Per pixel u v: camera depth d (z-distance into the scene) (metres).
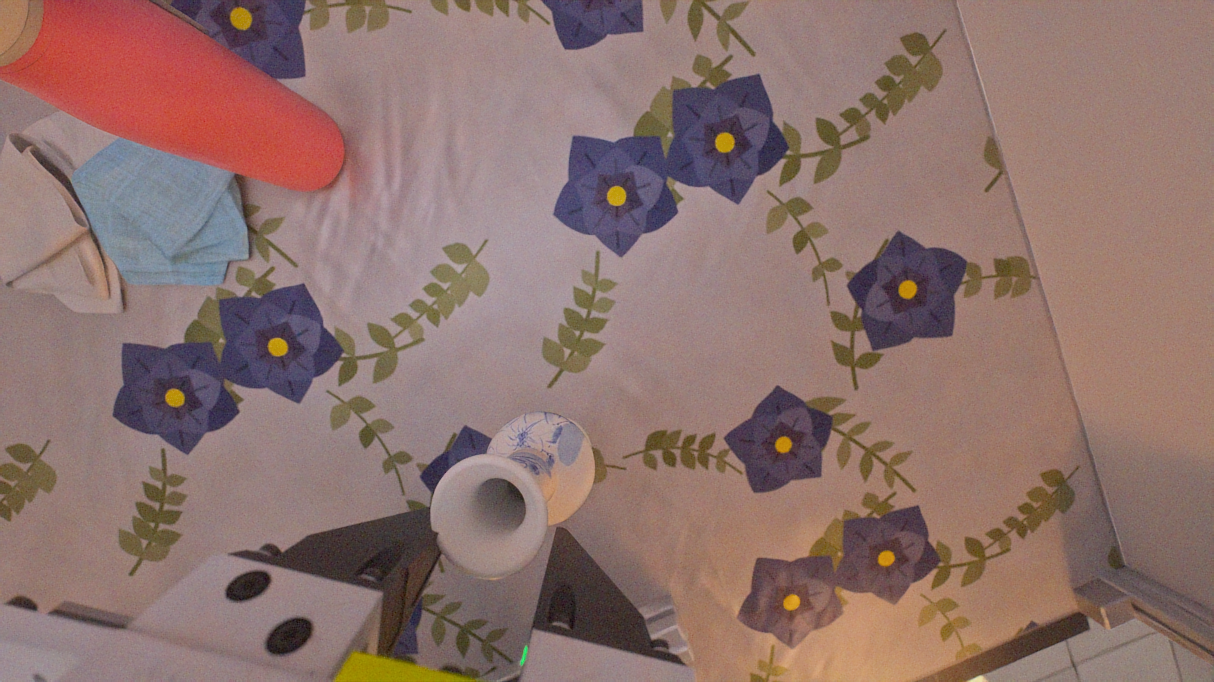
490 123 0.358
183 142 0.237
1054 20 0.303
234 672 0.083
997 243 0.387
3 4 0.156
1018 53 0.333
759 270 0.382
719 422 0.399
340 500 0.395
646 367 0.390
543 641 0.104
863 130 0.370
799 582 0.424
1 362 0.368
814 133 0.369
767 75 0.361
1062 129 0.327
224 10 0.340
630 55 0.355
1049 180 0.350
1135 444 0.375
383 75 0.350
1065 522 0.426
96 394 0.375
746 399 0.397
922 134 0.372
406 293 0.373
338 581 0.107
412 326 0.377
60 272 0.345
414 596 0.137
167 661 0.082
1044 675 1.297
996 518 0.423
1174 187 0.282
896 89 0.366
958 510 0.420
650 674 0.103
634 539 0.411
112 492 0.387
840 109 0.367
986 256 0.388
